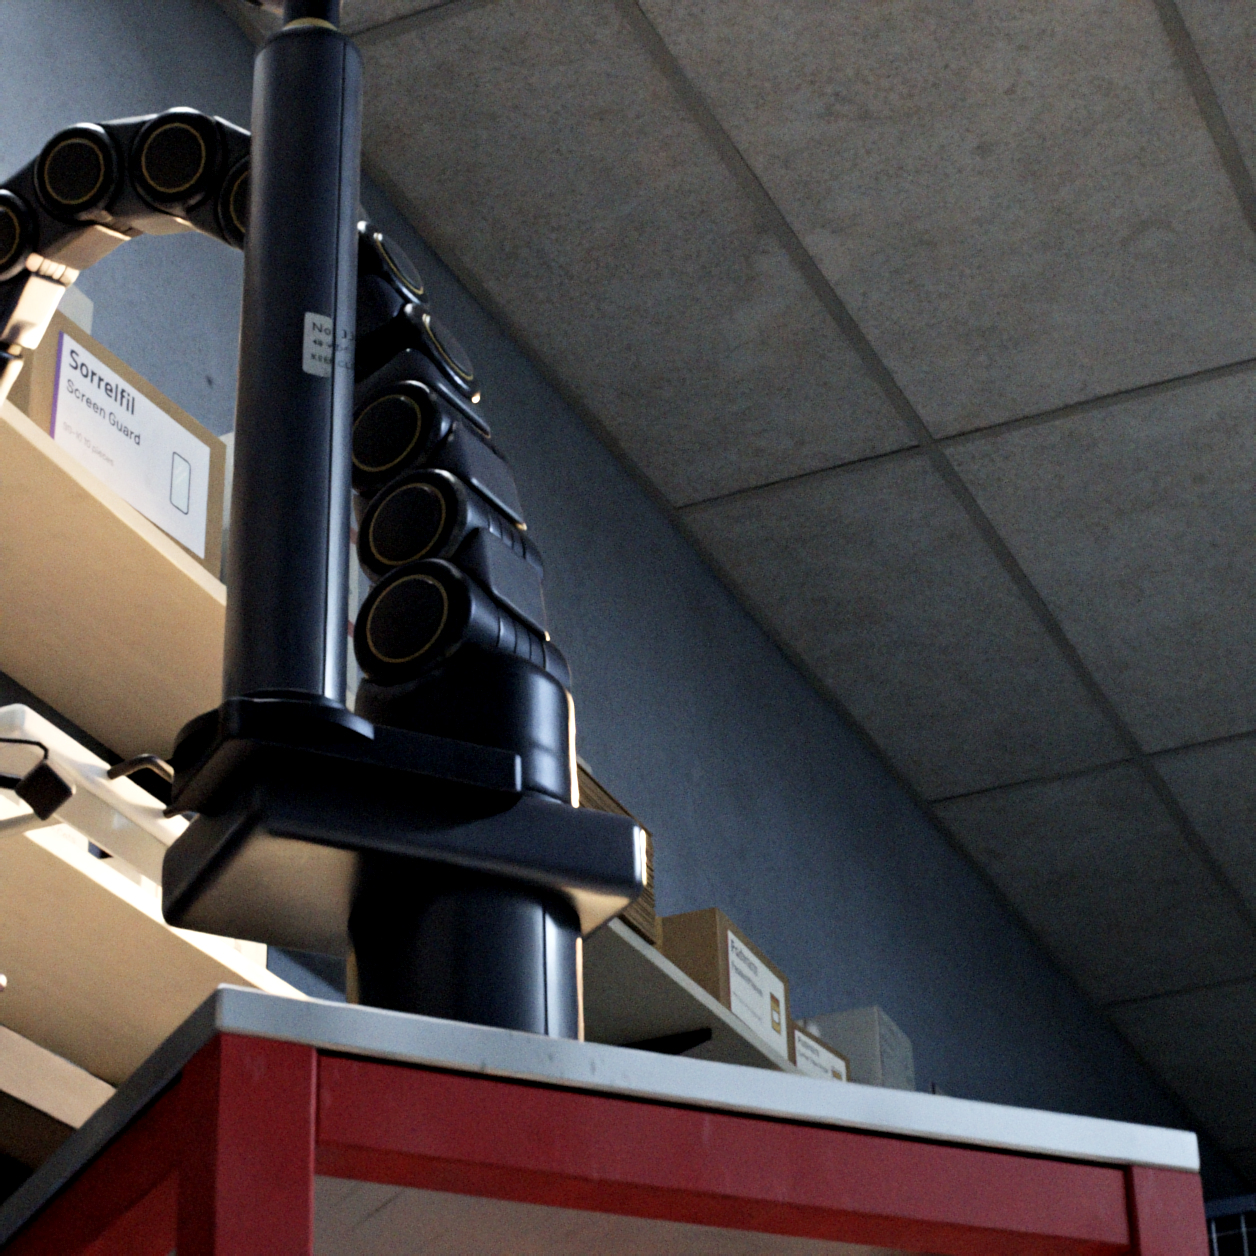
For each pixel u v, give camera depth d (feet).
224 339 10.757
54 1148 4.569
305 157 4.221
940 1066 17.299
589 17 11.549
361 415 4.358
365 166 12.311
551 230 12.796
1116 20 11.652
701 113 12.081
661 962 10.949
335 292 4.129
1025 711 17.075
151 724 9.031
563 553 13.482
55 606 8.355
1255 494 14.974
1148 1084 22.551
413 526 4.187
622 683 13.808
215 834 3.806
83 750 6.224
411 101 11.975
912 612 15.970
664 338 13.565
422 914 3.834
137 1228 3.121
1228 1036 22.061
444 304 12.829
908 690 16.788
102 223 4.687
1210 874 19.293
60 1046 8.425
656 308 13.349
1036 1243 3.273
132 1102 3.099
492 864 3.837
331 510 3.952
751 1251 3.617
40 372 7.888
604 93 11.974
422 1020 2.998
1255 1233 15.578
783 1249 3.614
